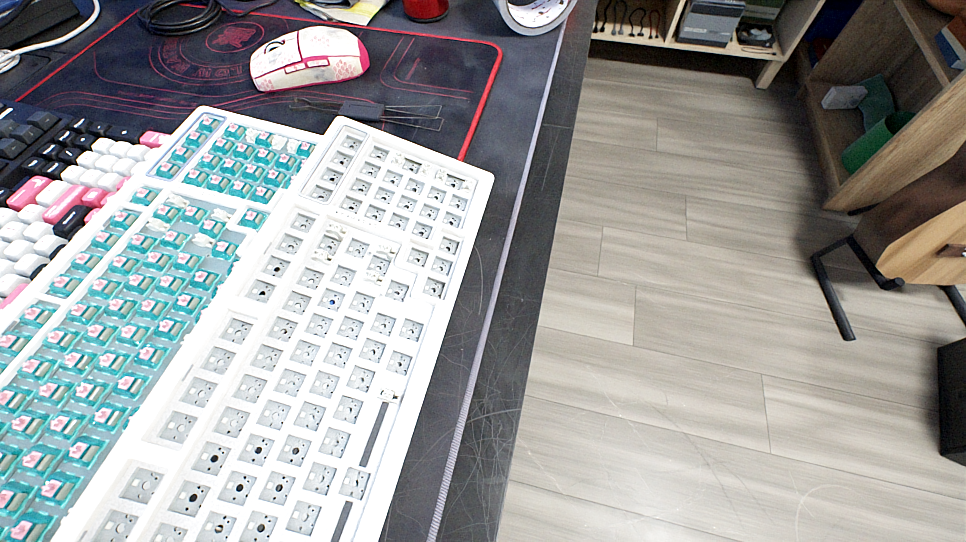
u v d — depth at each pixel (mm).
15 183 361
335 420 240
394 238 300
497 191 372
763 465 915
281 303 263
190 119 358
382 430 244
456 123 416
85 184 341
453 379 280
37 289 269
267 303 260
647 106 1584
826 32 1617
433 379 281
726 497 882
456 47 489
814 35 1634
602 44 1814
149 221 298
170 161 339
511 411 272
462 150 394
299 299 272
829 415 970
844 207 1282
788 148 1454
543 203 368
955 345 1006
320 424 237
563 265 1200
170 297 280
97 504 192
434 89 446
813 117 1497
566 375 1026
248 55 484
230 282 254
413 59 477
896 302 1127
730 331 1086
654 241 1243
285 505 216
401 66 469
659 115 1555
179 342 266
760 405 984
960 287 1150
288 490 223
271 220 280
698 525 856
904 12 1130
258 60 433
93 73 467
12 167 358
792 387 1006
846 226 1268
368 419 245
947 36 1005
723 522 858
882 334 1078
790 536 844
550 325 1099
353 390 250
